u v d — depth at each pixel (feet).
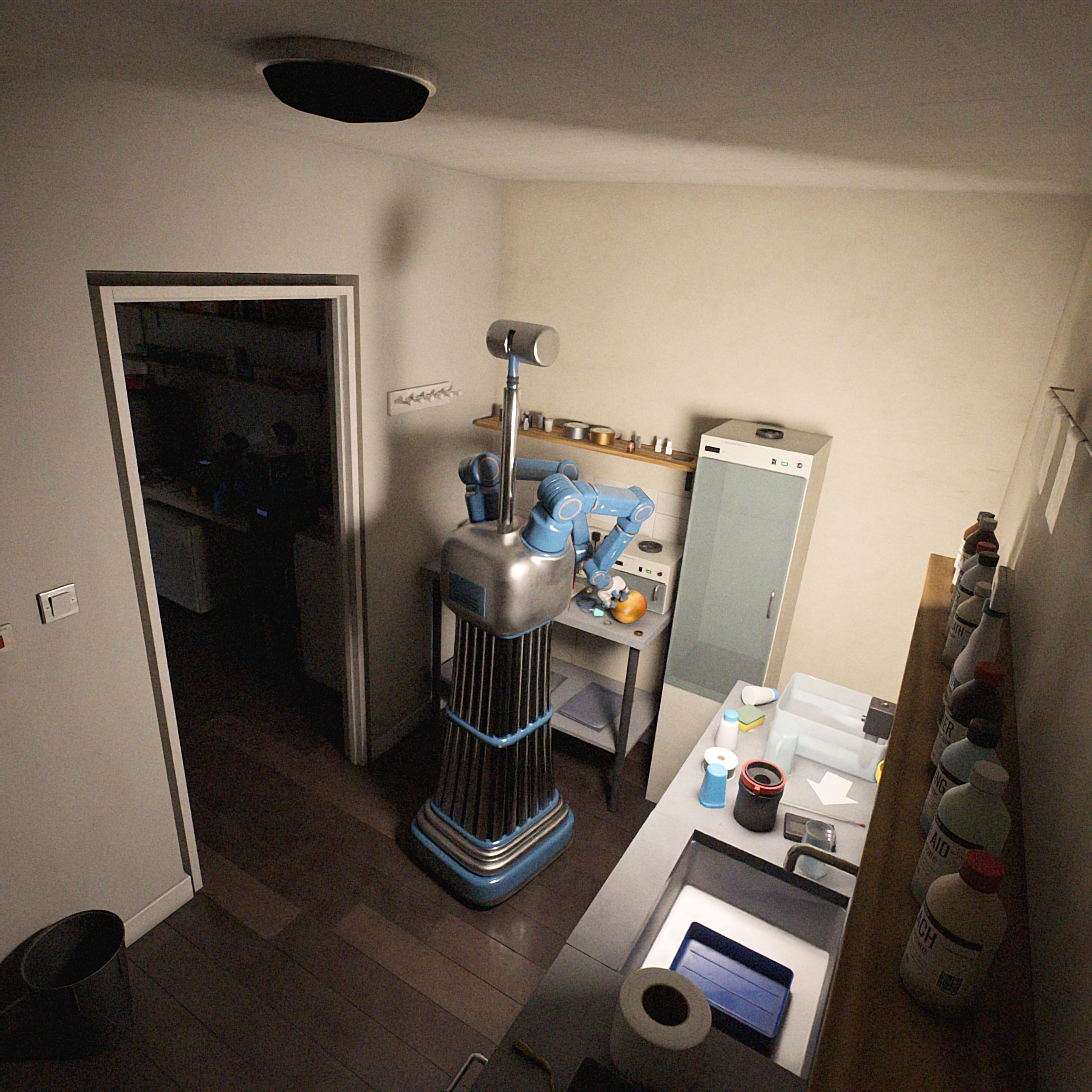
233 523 11.828
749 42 3.020
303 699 11.581
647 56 3.347
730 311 8.643
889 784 3.250
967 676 3.480
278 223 6.839
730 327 8.698
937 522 8.125
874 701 6.117
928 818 2.936
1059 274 6.909
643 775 10.443
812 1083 2.010
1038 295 7.043
